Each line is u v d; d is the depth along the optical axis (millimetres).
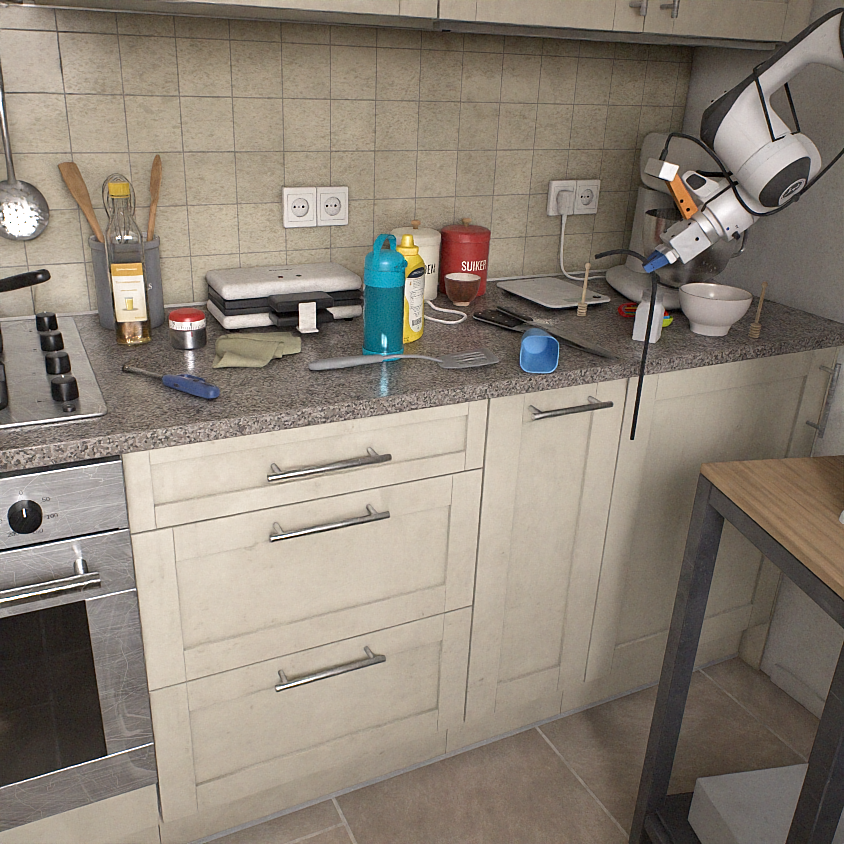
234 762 1469
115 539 1161
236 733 1447
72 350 1397
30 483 1080
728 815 1377
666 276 1812
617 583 1735
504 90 1832
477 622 1595
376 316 1387
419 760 1766
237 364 1353
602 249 2112
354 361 1371
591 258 2108
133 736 1297
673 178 1290
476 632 1604
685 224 1350
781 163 1201
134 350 1427
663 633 1871
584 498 1597
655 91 2006
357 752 1584
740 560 1909
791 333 1669
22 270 1542
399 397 1280
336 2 1302
